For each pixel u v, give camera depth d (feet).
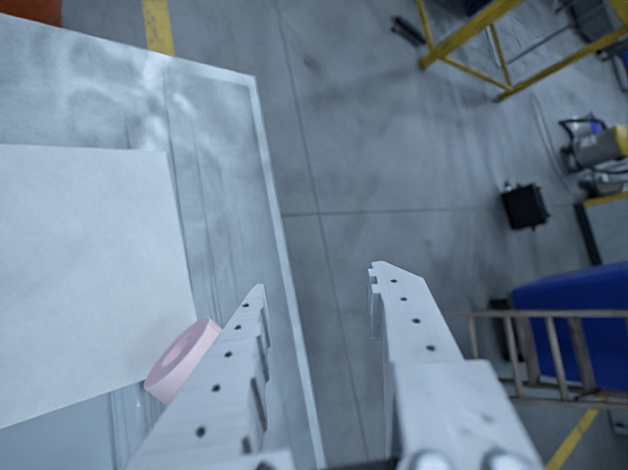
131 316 0.939
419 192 7.144
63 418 0.809
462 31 7.469
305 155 5.457
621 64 32.689
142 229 1.008
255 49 5.346
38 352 0.808
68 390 0.824
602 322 5.897
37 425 0.780
